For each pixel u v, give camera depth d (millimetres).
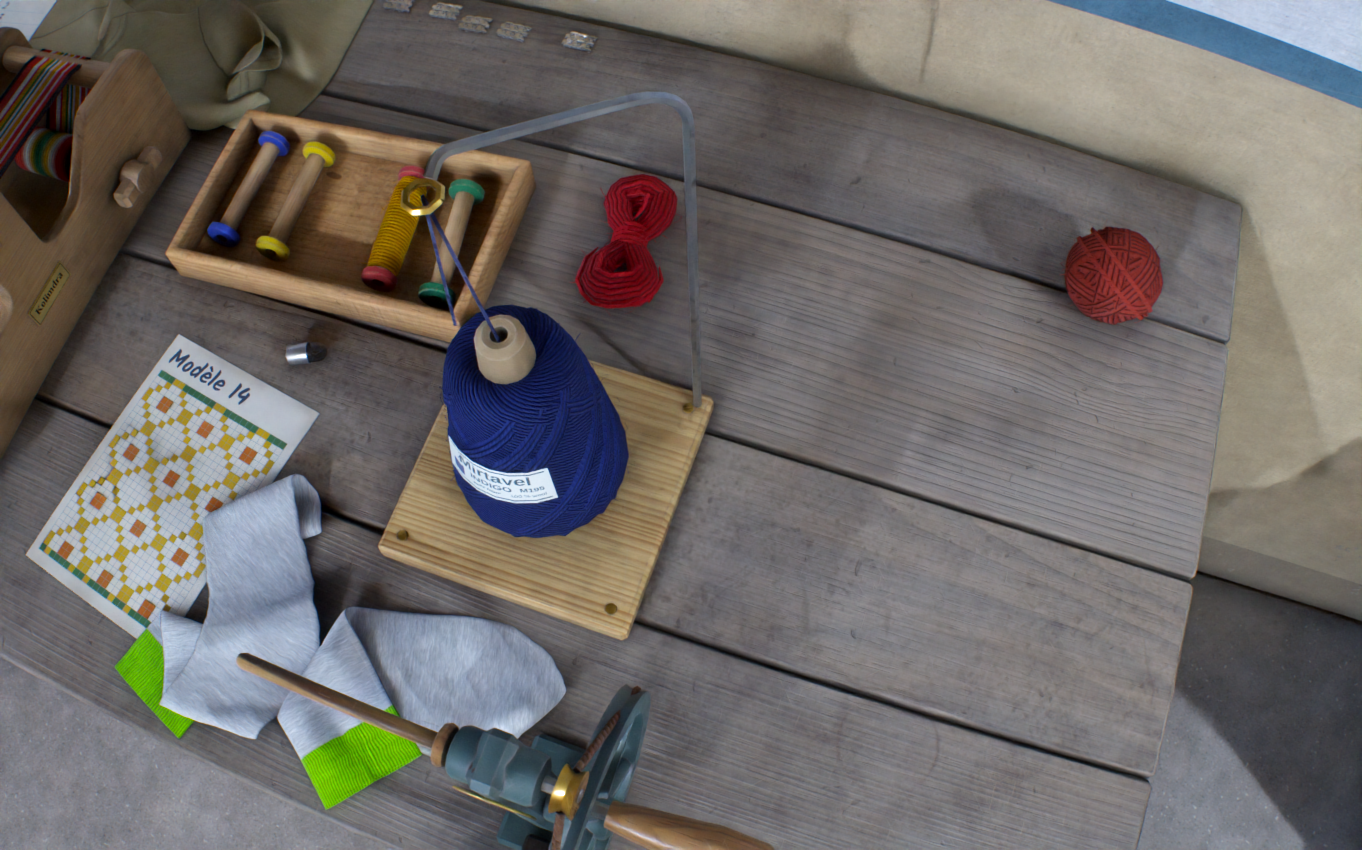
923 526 761
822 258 852
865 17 861
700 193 881
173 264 851
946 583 744
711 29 935
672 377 814
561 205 880
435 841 682
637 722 627
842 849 674
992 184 878
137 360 836
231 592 752
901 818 681
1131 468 773
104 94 798
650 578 752
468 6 978
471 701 715
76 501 786
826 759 698
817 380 810
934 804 683
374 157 897
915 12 837
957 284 840
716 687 720
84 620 748
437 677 723
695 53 943
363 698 715
